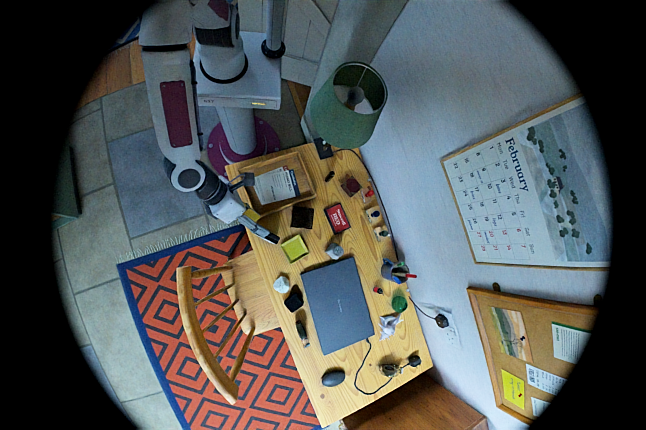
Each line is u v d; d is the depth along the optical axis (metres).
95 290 1.334
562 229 0.409
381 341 0.998
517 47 0.374
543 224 0.444
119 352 1.335
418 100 0.662
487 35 0.417
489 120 0.490
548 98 0.363
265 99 0.836
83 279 1.318
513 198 0.491
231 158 1.491
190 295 0.723
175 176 0.443
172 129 0.392
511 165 0.472
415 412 0.942
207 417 1.424
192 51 1.614
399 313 1.029
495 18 0.384
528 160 0.434
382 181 0.994
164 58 0.321
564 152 0.365
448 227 0.724
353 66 0.630
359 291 0.970
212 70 0.740
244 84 0.810
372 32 0.724
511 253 0.536
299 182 0.967
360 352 0.972
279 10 0.663
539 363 0.521
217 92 0.785
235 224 1.596
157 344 1.399
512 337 0.589
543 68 0.348
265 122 1.658
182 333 1.446
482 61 0.451
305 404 1.589
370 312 0.998
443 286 0.839
